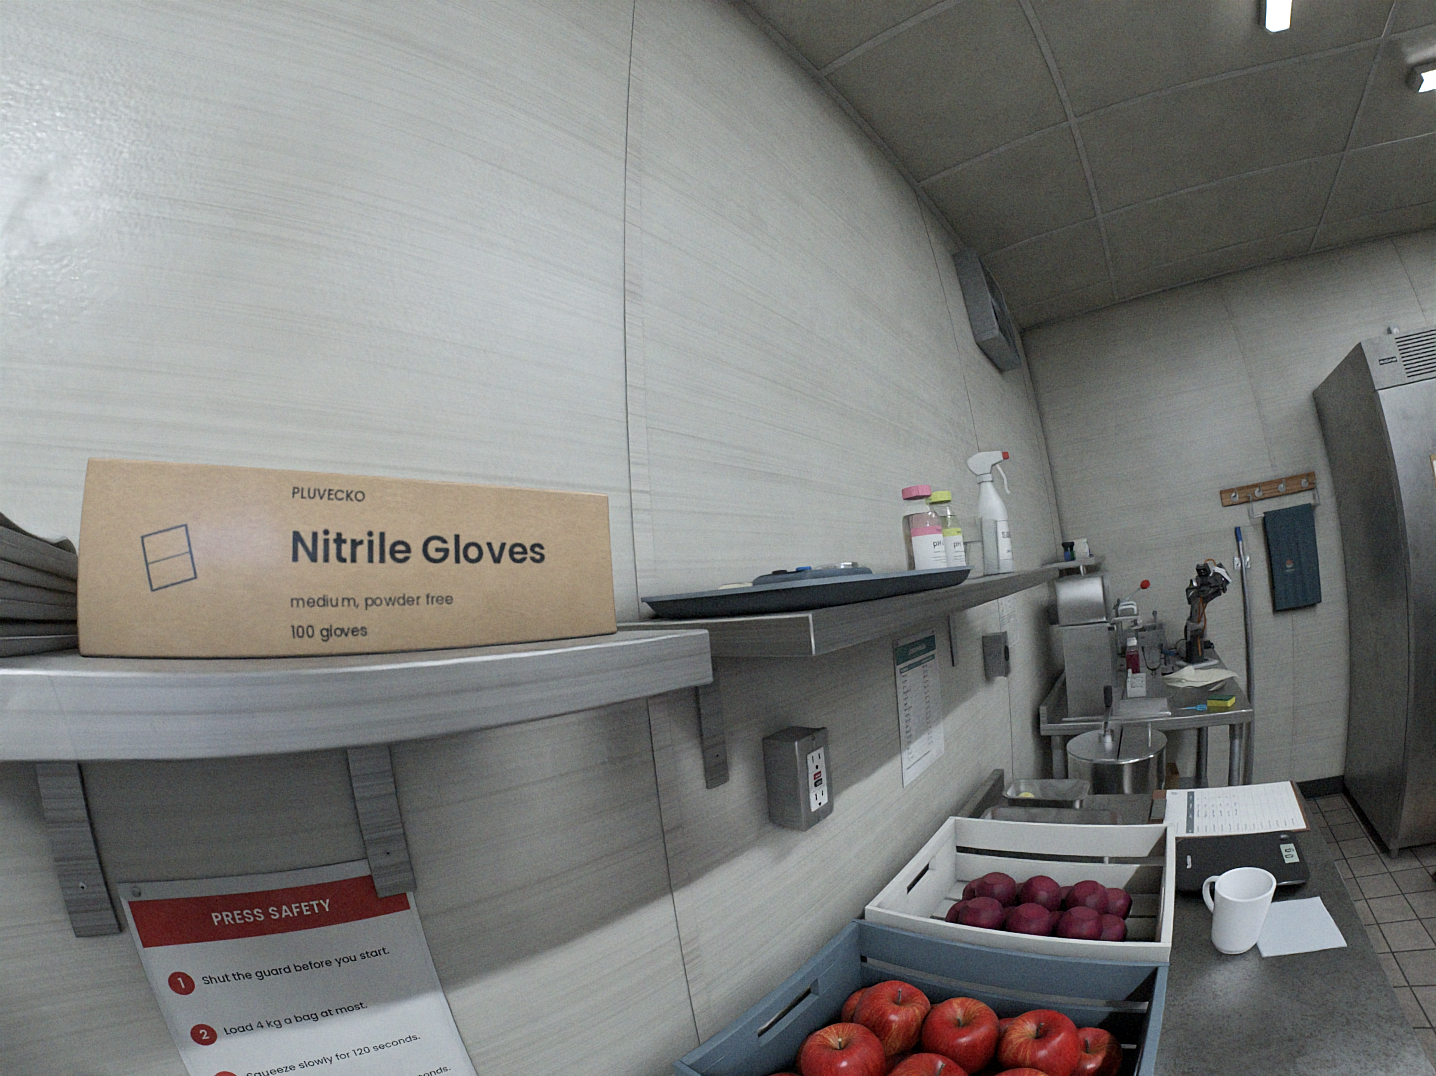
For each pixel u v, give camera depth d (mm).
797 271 812
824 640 303
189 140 188
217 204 218
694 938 434
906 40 991
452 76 374
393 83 326
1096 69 979
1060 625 1544
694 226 629
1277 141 997
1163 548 2188
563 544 236
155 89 152
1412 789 768
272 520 146
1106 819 729
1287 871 400
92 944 88
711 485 574
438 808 302
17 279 101
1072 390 2526
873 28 960
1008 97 1152
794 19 937
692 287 605
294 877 210
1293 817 520
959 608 487
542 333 438
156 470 112
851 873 652
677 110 646
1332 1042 144
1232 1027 233
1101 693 1410
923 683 900
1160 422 2210
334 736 115
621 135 550
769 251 757
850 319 929
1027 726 1481
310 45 253
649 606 480
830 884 612
